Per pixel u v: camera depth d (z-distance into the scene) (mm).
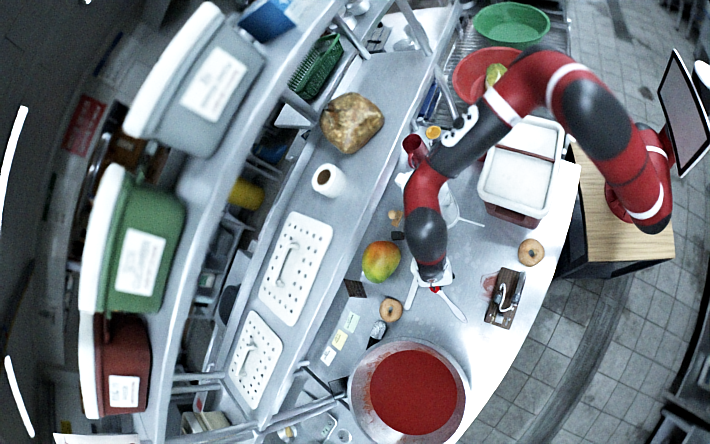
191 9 1788
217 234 3043
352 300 982
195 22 210
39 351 1417
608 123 187
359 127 534
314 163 668
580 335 991
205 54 247
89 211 6200
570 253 979
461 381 586
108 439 313
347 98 543
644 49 717
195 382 3113
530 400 1053
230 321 670
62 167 1465
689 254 552
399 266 907
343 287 1021
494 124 390
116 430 1783
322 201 614
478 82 926
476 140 429
